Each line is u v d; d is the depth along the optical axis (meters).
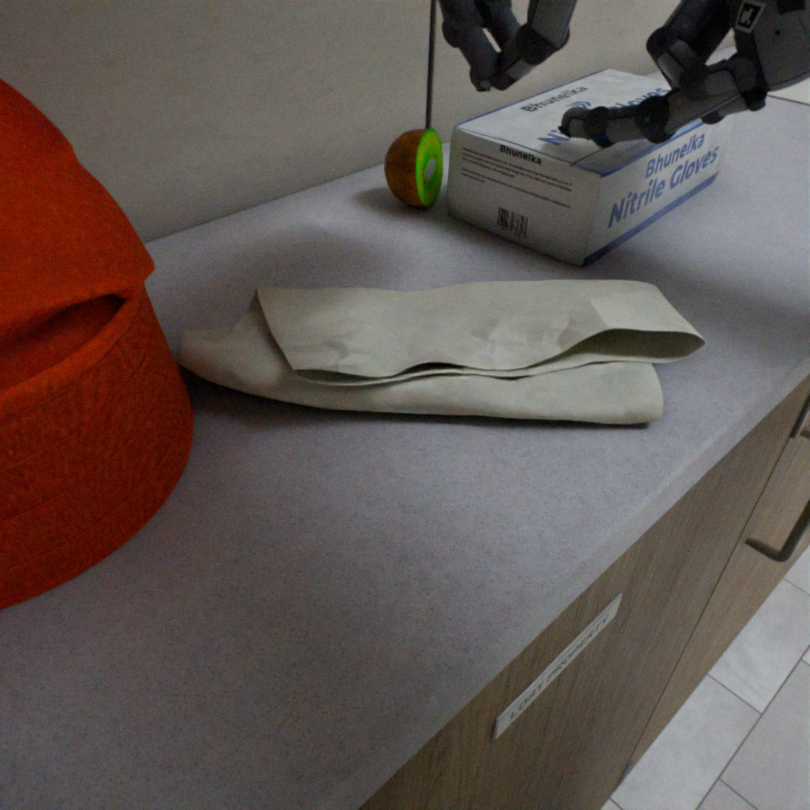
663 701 0.874
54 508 0.265
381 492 0.322
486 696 0.325
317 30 0.514
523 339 0.390
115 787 0.223
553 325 0.391
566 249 0.481
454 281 0.465
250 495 0.318
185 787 0.224
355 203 0.553
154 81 0.451
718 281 0.473
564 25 0.354
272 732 0.238
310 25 0.508
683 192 0.554
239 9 0.467
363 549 0.297
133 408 0.287
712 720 1.197
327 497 0.319
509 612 0.275
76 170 0.267
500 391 0.355
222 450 0.340
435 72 0.612
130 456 0.288
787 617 1.354
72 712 0.241
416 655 0.260
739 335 0.425
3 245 0.230
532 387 0.361
